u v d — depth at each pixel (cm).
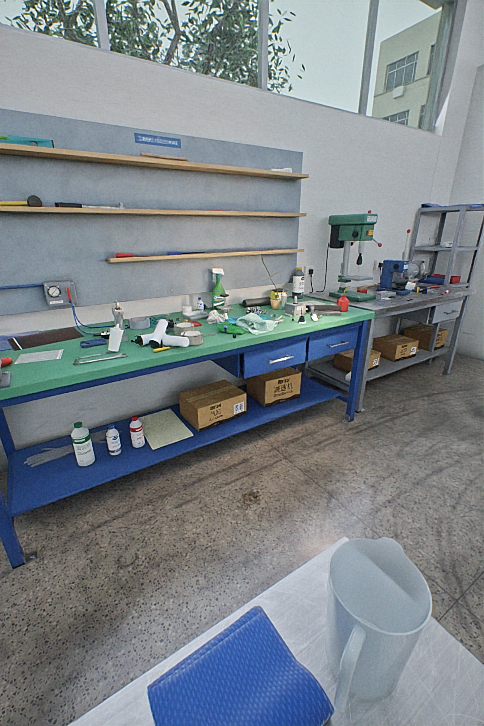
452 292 272.8
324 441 218.7
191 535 152.2
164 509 166.5
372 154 267.1
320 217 259.1
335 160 249.4
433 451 207.7
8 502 150.4
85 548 146.4
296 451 209.1
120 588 129.9
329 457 203.3
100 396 209.8
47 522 159.8
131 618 119.7
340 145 247.5
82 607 123.4
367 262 305.6
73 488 156.1
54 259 169.2
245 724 36.7
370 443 216.1
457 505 167.1
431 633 46.7
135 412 226.7
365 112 259.9
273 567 137.3
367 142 260.4
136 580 132.8
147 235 189.8
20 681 103.2
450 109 299.9
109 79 161.4
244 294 243.9
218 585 130.6
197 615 120.5
